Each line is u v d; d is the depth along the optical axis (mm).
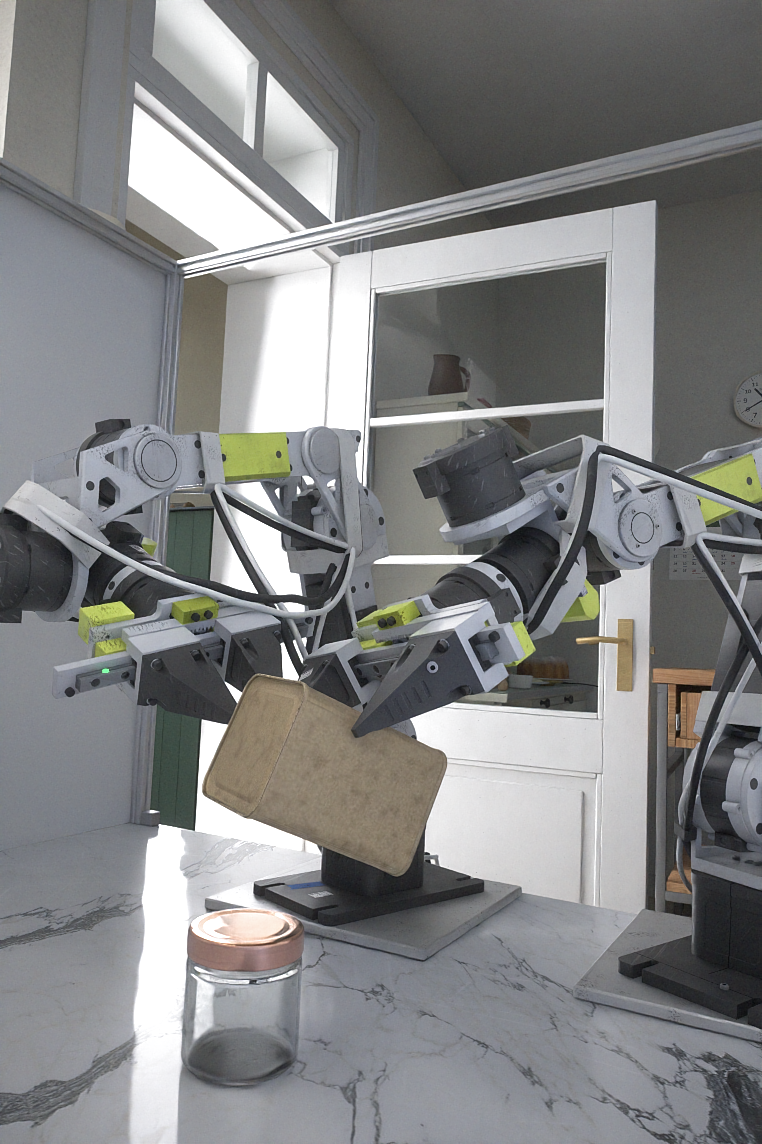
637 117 3262
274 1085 507
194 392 4395
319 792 455
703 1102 509
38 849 1029
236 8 2291
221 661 602
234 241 2685
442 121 3339
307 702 453
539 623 577
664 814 2086
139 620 574
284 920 555
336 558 795
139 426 647
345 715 466
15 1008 595
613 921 846
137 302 1215
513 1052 562
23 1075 507
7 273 1030
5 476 1025
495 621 495
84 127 1783
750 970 662
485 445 562
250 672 574
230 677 593
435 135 3432
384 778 477
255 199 2447
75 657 1115
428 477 569
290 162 2947
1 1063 519
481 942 770
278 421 2863
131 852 1033
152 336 1241
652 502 629
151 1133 453
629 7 2710
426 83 3117
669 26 2784
